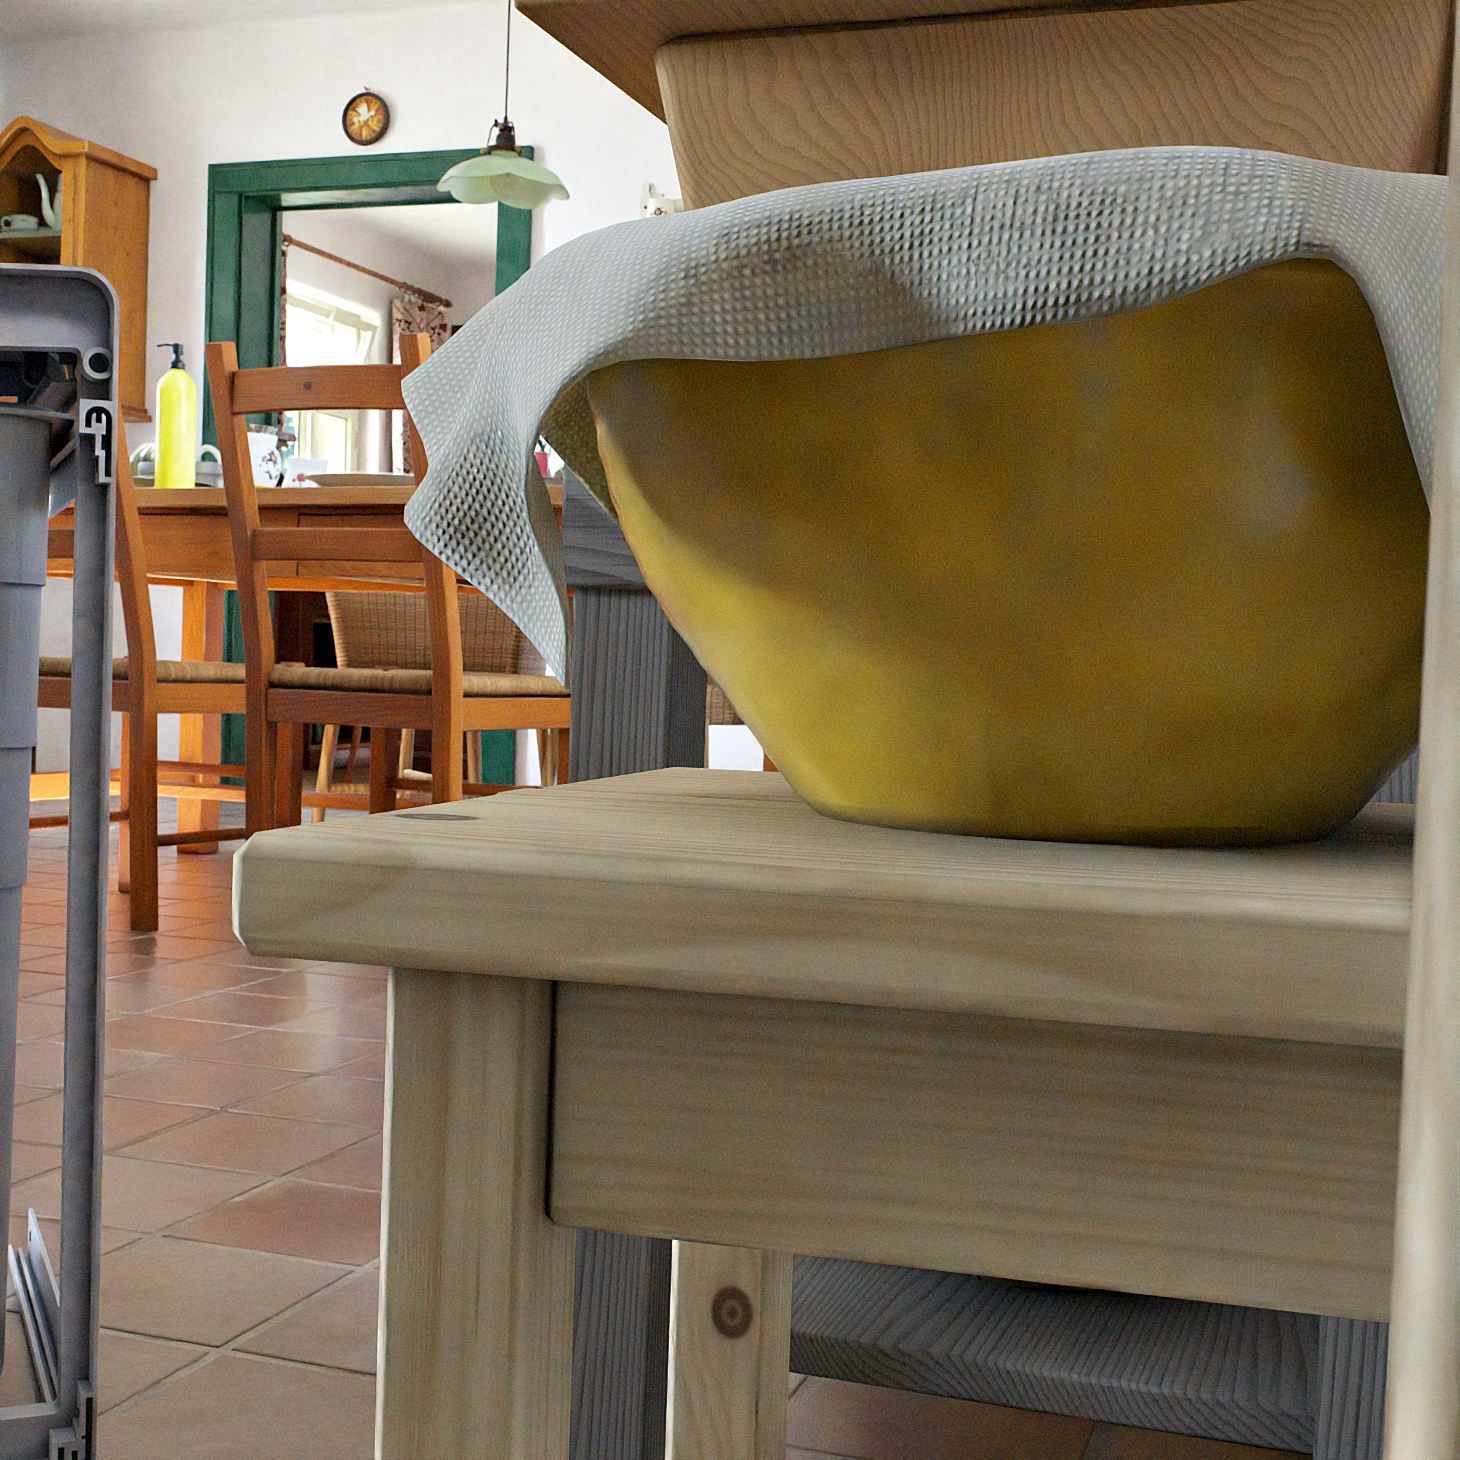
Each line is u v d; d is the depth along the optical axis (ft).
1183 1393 2.740
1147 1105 1.270
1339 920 1.133
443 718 9.598
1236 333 1.242
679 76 2.831
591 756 2.882
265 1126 6.425
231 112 19.386
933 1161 1.308
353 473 11.798
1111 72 2.635
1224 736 1.394
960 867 1.258
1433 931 0.442
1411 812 1.953
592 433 1.968
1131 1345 2.919
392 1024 1.381
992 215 1.195
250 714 10.106
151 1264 4.962
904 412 1.299
